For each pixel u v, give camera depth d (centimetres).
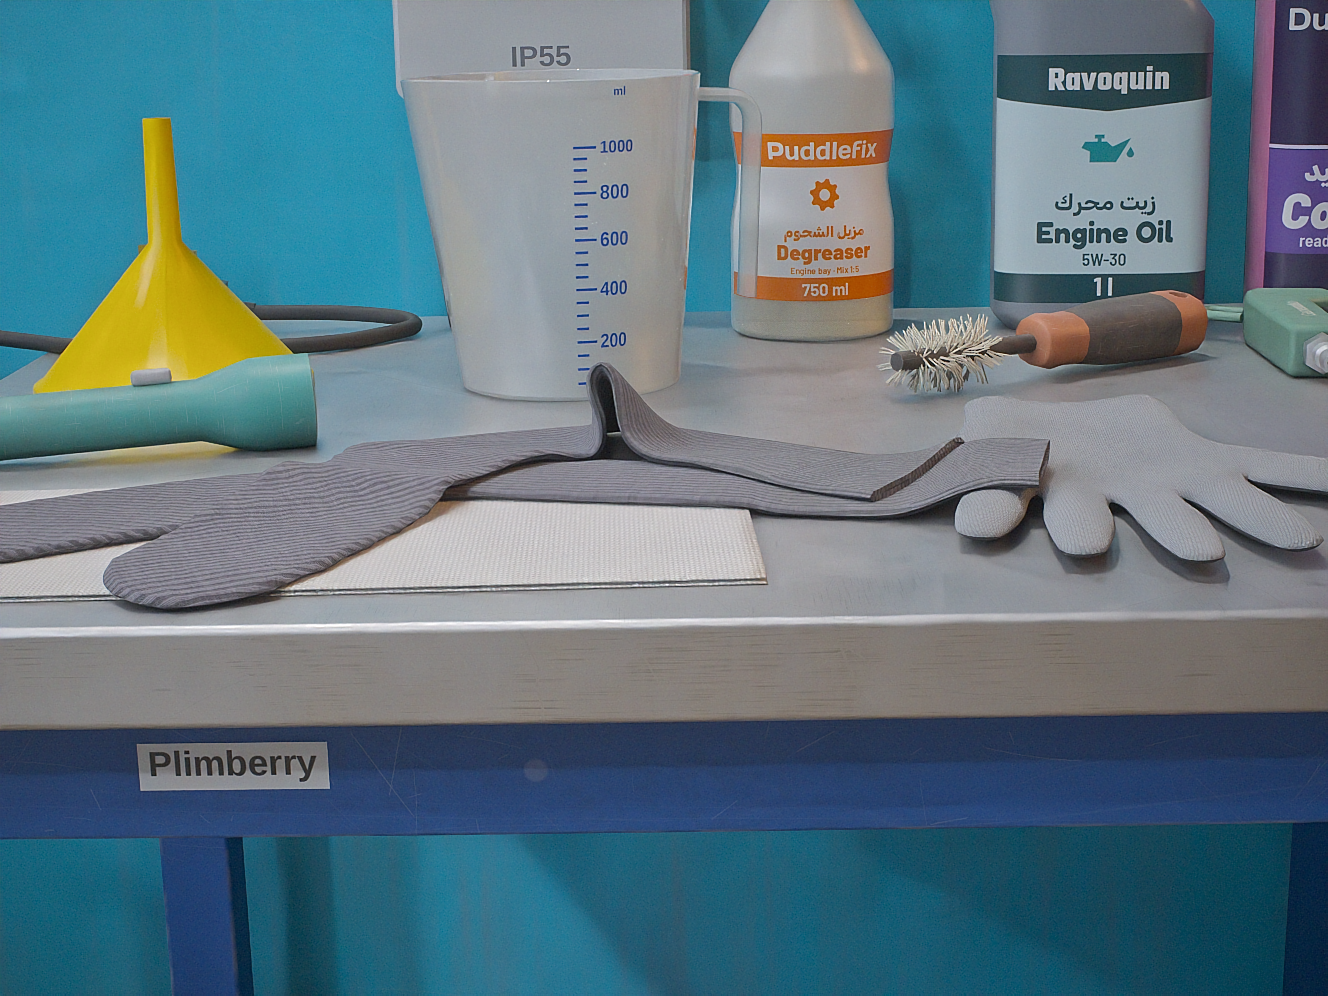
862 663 61.8
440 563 67.3
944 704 62.1
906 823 67.1
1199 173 108.1
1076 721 66.2
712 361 103.8
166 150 94.3
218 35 117.8
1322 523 71.0
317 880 129.6
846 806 66.9
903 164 119.0
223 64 118.1
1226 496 70.6
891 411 90.9
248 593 63.9
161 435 84.1
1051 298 109.7
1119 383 96.2
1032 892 129.3
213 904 121.2
